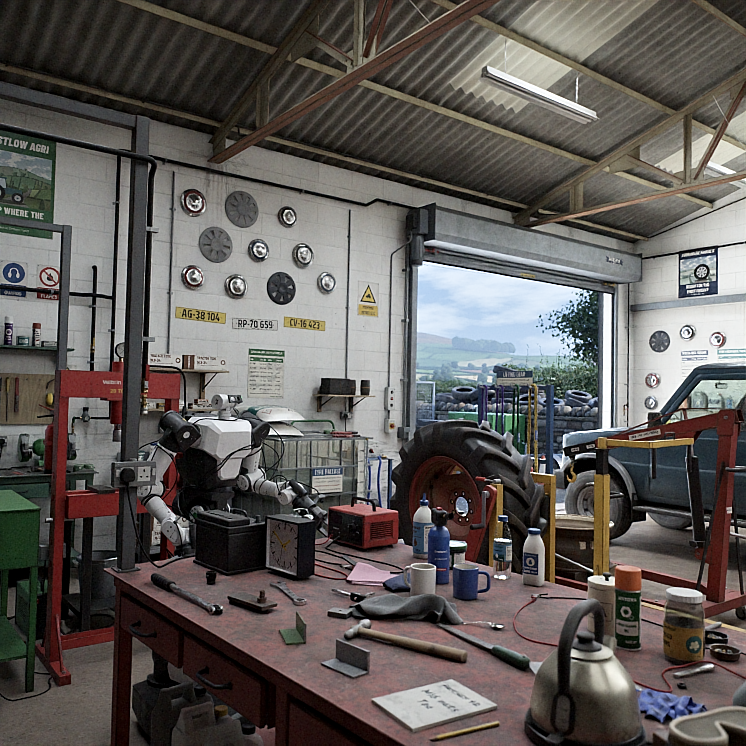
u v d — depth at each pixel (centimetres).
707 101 744.2
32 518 351.9
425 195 858.6
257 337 717.3
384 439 813.7
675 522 830.7
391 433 820.1
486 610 209.2
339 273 779.8
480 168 833.0
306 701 156.1
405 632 188.2
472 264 897.3
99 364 622.8
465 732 131.7
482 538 439.8
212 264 689.1
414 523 276.5
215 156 672.6
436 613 197.3
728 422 467.2
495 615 204.6
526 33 626.8
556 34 635.3
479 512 439.2
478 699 145.5
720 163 913.7
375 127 727.5
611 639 140.9
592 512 768.0
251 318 713.6
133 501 247.8
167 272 661.6
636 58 685.0
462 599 219.6
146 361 253.0
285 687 162.7
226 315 697.1
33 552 351.9
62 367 417.8
